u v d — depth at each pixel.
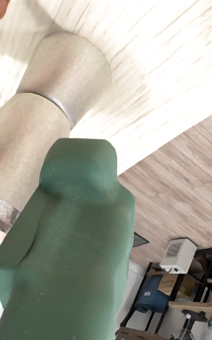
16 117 0.104
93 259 0.055
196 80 0.109
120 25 0.096
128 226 0.063
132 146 0.169
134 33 0.097
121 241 0.059
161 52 0.102
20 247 0.054
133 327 3.422
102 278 0.052
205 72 0.104
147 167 1.666
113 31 0.099
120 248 0.058
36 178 0.108
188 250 2.309
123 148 0.174
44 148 0.109
